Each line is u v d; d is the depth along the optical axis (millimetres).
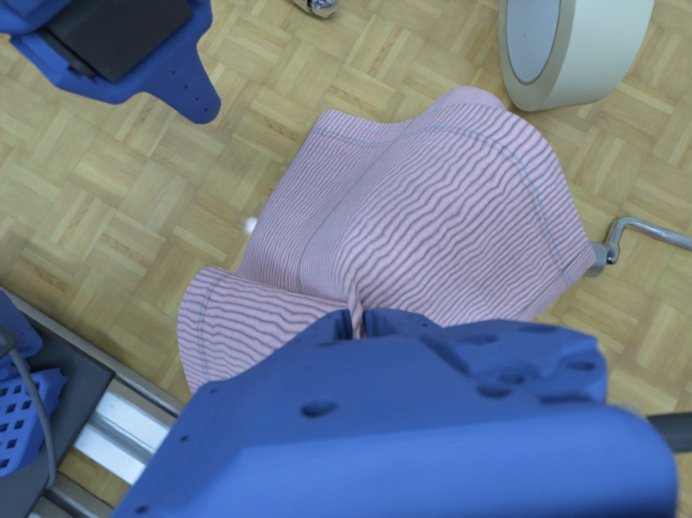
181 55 124
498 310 193
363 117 305
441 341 66
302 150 275
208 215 302
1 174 313
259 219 259
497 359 56
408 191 163
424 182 164
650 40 301
